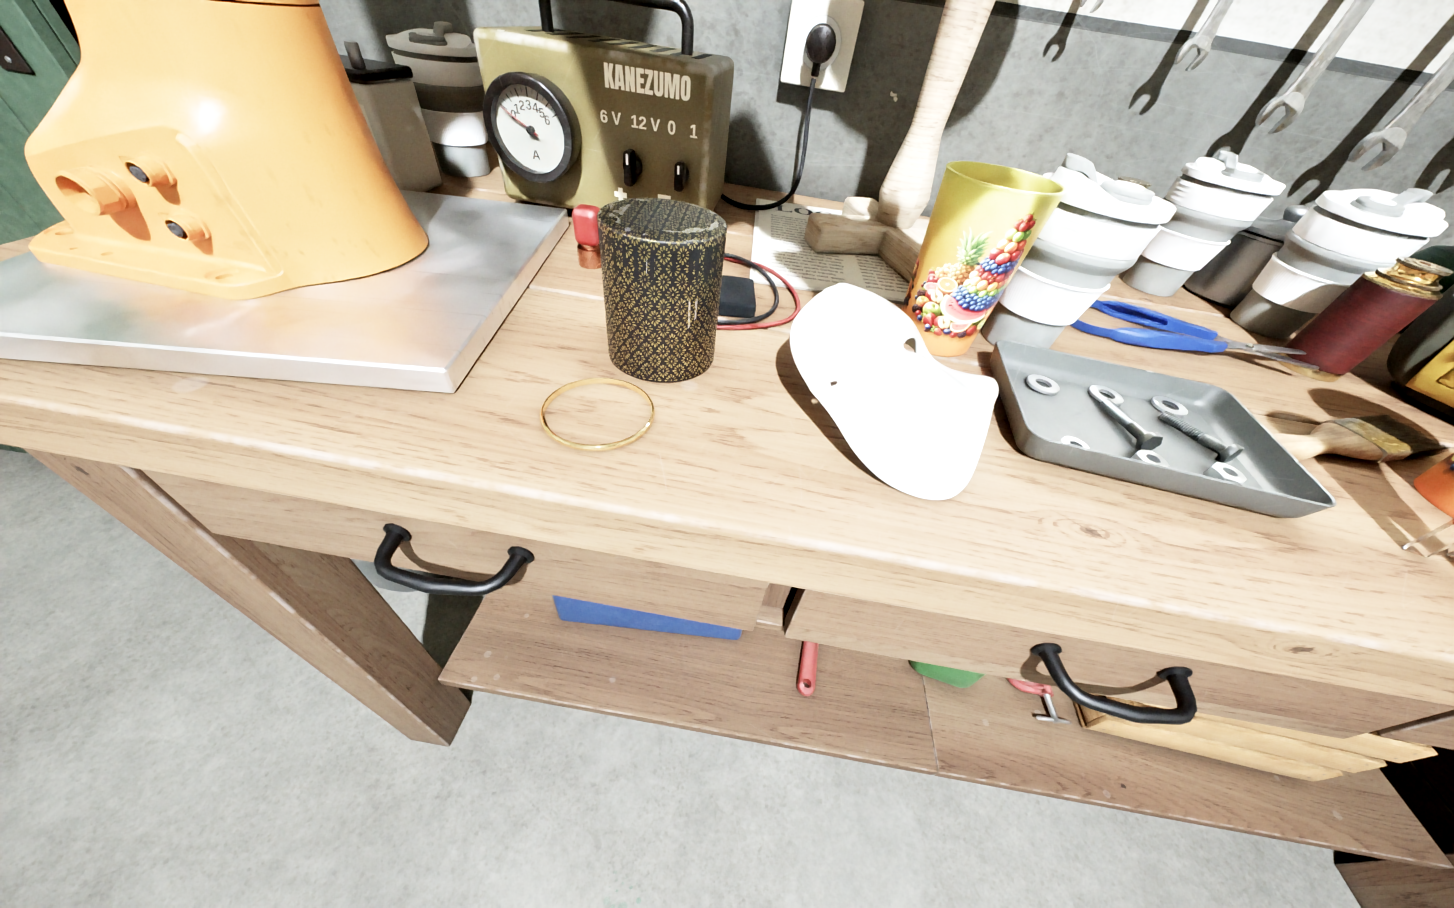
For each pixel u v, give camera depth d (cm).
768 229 55.2
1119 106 58.2
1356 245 42.3
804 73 57.7
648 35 59.5
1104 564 24.2
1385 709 33.5
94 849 72.8
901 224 50.9
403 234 34.9
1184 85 56.2
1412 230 40.2
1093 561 24.3
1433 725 34.6
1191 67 51.1
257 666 93.6
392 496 24.9
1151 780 80.9
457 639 101.9
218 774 80.9
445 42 49.3
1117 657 33.5
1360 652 23.1
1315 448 32.9
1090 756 82.6
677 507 23.6
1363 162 58.8
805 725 80.7
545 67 41.1
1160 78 56.0
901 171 47.8
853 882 80.6
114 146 26.0
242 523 36.9
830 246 50.8
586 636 87.3
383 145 45.5
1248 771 83.9
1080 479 29.0
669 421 28.4
